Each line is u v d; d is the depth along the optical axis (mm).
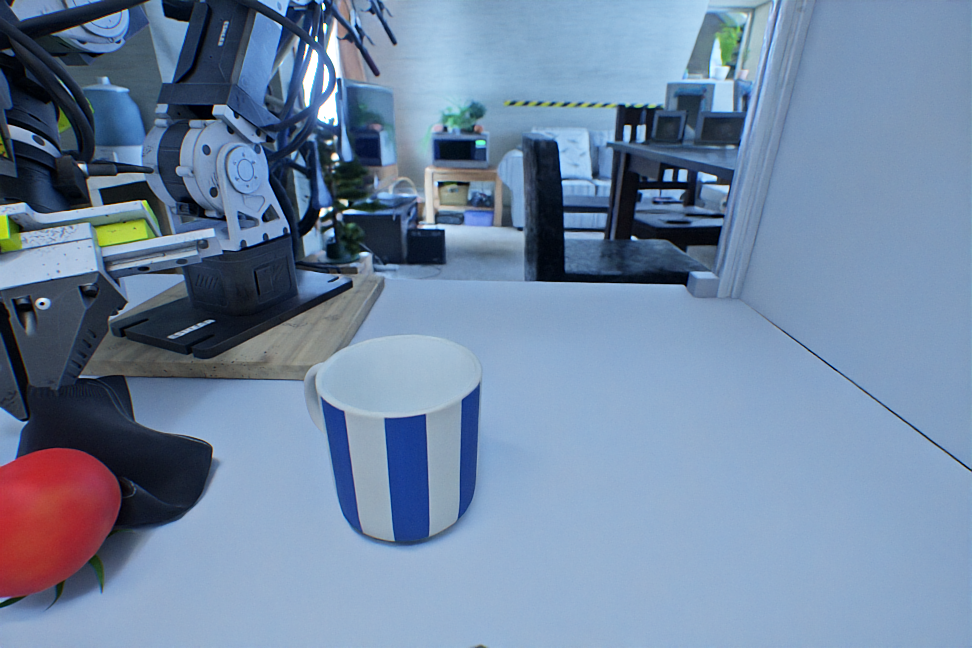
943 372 340
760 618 222
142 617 218
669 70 4297
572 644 210
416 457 222
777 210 538
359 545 256
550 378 421
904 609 227
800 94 503
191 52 432
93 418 254
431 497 236
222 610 221
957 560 253
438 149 4381
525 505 284
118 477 249
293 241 2193
